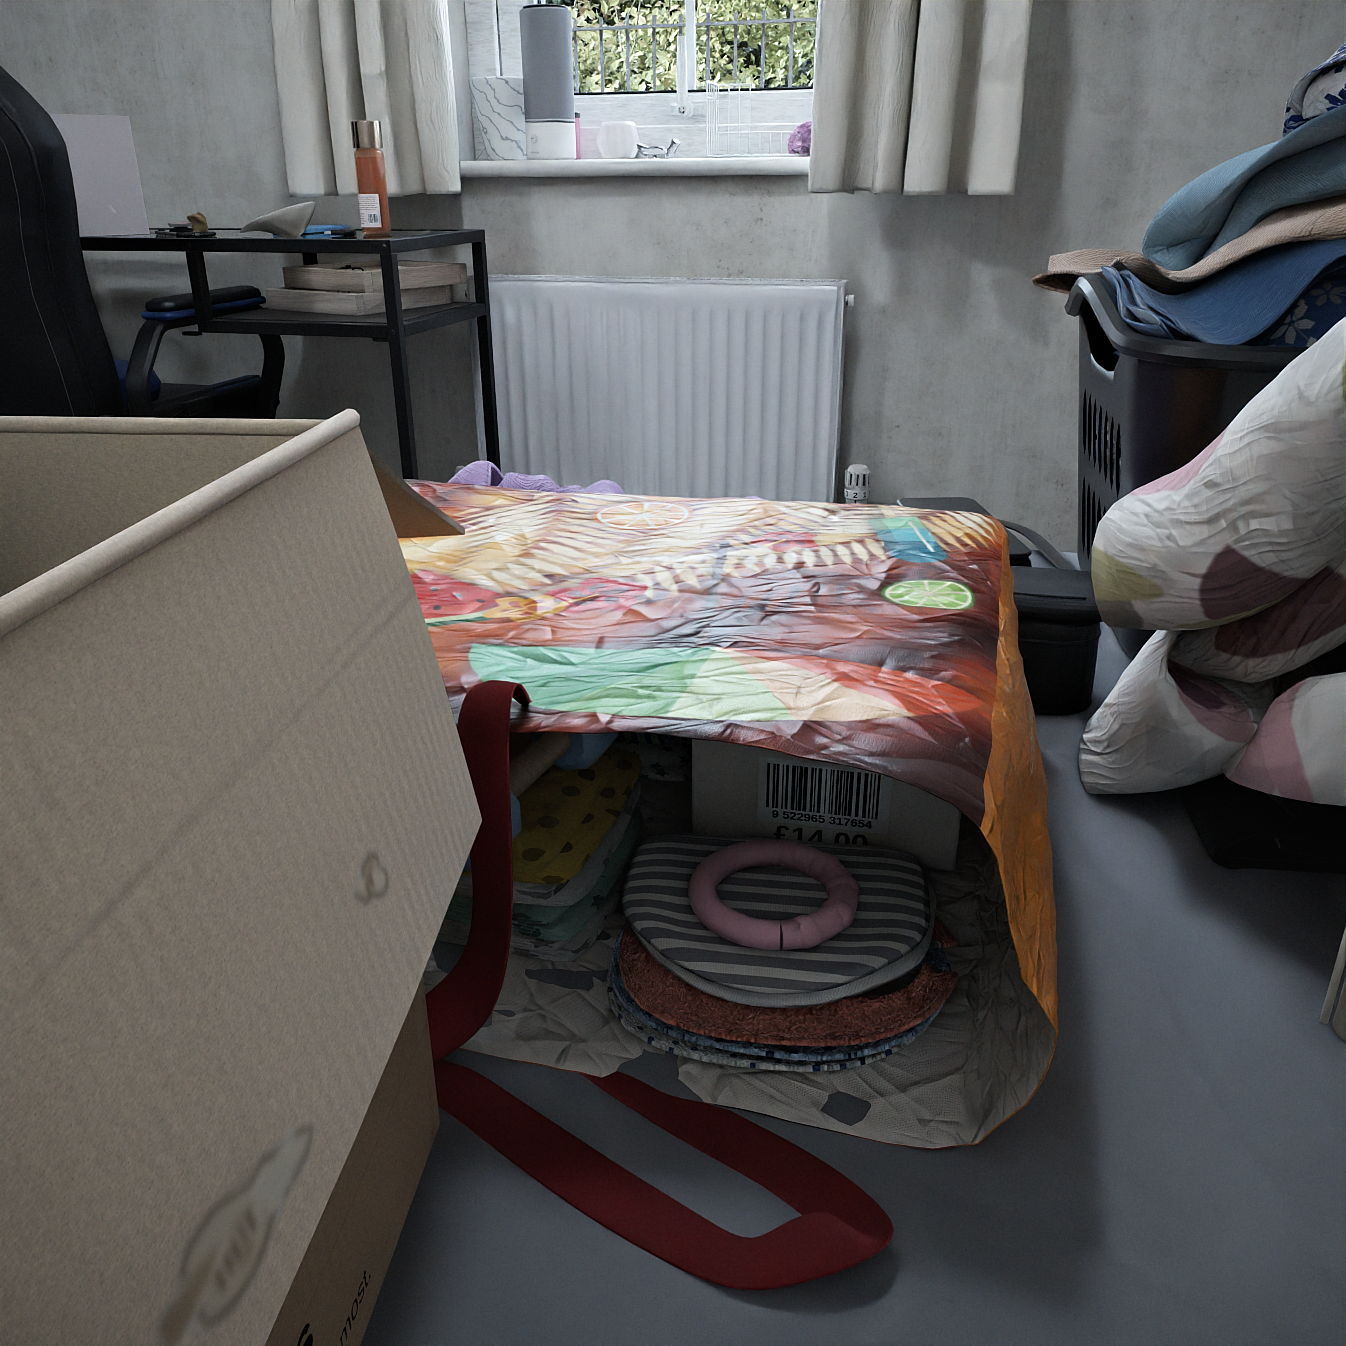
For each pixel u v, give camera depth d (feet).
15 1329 0.551
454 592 1.987
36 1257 0.571
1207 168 5.956
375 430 7.836
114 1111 0.642
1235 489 1.705
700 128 7.053
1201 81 5.817
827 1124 1.543
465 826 1.268
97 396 5.852
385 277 5.782
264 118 7.189
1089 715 2.704
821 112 5.828
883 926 1.751
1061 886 2.055
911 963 1.718
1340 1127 1.534
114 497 1.221
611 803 1.957
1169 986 1.801
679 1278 1.331
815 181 5.970
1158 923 1.952
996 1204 1.424
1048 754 2.522
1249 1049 1.671
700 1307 1.297
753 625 1.793
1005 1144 1.511
